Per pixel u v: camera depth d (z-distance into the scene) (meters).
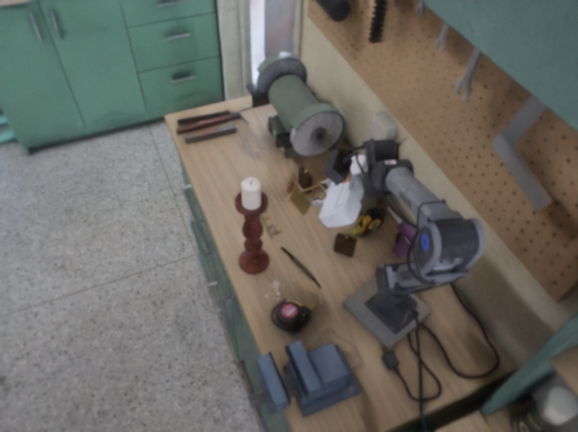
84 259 2.240
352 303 1.124
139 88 2.608
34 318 2.044
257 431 1.782
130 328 2.028
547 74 0.421
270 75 1.441
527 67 0.439
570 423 0.930
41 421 1.782
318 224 1.288
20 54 2.236
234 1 2.417
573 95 0.404
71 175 2.577
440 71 0.969
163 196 2.501
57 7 2.154
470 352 1.070
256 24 3.616
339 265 1.207
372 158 1.059
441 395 1.007
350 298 1.132
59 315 2.056
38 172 2.584
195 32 2.502
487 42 0.475
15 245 2.279
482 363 1.054
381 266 1.005
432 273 0.809
